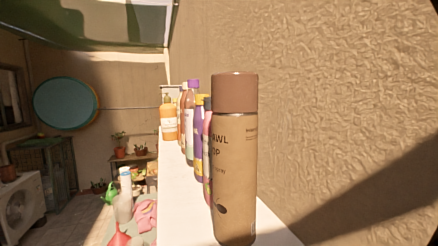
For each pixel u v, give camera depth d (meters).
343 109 0.186
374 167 0.162
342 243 0.196
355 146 0.177
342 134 0.189
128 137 3.093
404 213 0.142
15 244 1.691
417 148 0.133
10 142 2.127
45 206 2.215
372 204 0.165
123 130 3.055
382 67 0.152
